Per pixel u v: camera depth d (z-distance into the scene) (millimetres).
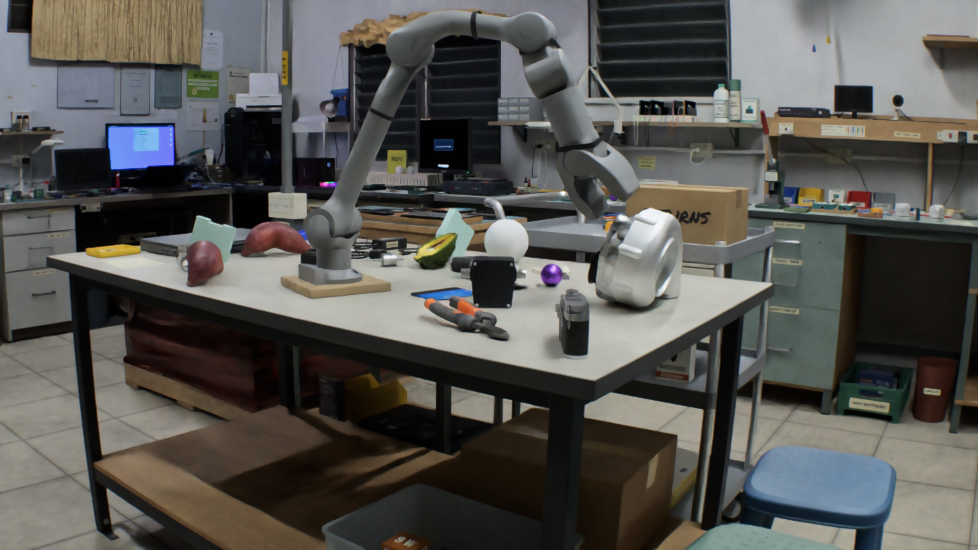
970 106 2829
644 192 1848
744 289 1446
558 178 4269
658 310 1275
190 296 1424
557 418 982
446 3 4653
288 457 2013
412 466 1968
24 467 2310
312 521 1651
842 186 3271
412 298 1392
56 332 4082
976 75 2793
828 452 1354
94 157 4614
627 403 3082
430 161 4483
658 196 1826
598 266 1283
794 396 3049
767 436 2628
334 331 1176
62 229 4047
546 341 1085
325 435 2181
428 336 1118
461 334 1130
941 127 2760
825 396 2796
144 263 1763
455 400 3168
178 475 1861
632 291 1235
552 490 994
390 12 4945
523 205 3650
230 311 1345
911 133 2851
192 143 5340
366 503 1749
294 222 2345
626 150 3990
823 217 2743
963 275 2911
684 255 1655
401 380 3369
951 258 2946
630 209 1874
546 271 1491
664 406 3026
